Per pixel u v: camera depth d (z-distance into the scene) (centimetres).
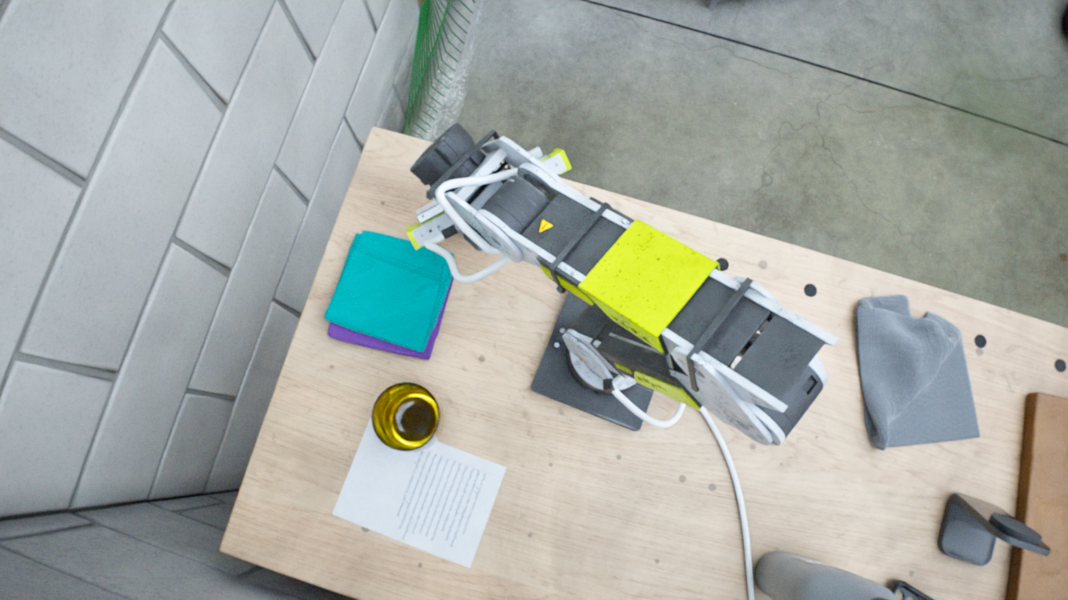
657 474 83.8
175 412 108.2
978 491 83.3
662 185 183.0
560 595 80.7
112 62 72.8
